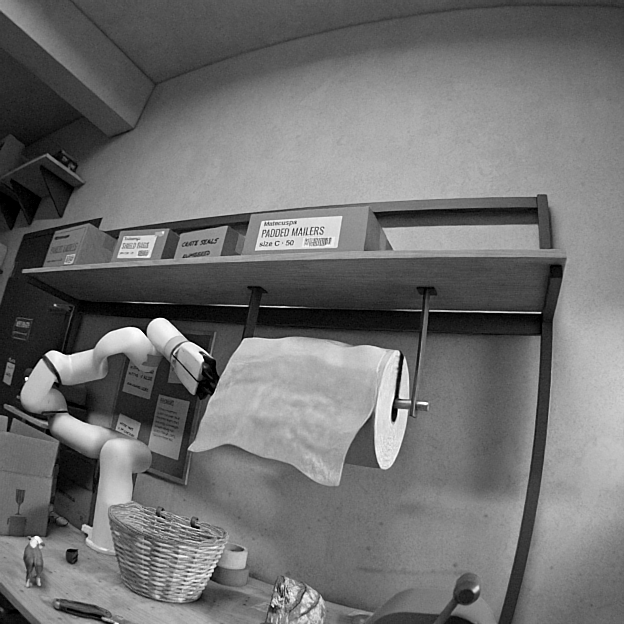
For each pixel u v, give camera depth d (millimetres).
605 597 676
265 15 1715
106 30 1834
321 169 1466
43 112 2531
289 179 1510
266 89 1765
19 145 2426
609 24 1167
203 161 1756
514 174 1161
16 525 798
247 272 1065
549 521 821
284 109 1664
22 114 2552
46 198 2362
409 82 1449
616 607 650
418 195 1274
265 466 1177
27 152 2890
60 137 2633
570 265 1009
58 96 2364
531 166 1145
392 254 853
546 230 1024
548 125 1161
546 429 869
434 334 1112
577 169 1077
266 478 1163
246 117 1746
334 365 880
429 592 506
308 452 794
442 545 909
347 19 1675
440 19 1510
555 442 885
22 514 822
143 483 1328
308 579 1005
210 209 1627
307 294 1142
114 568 846
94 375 1123
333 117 1534
